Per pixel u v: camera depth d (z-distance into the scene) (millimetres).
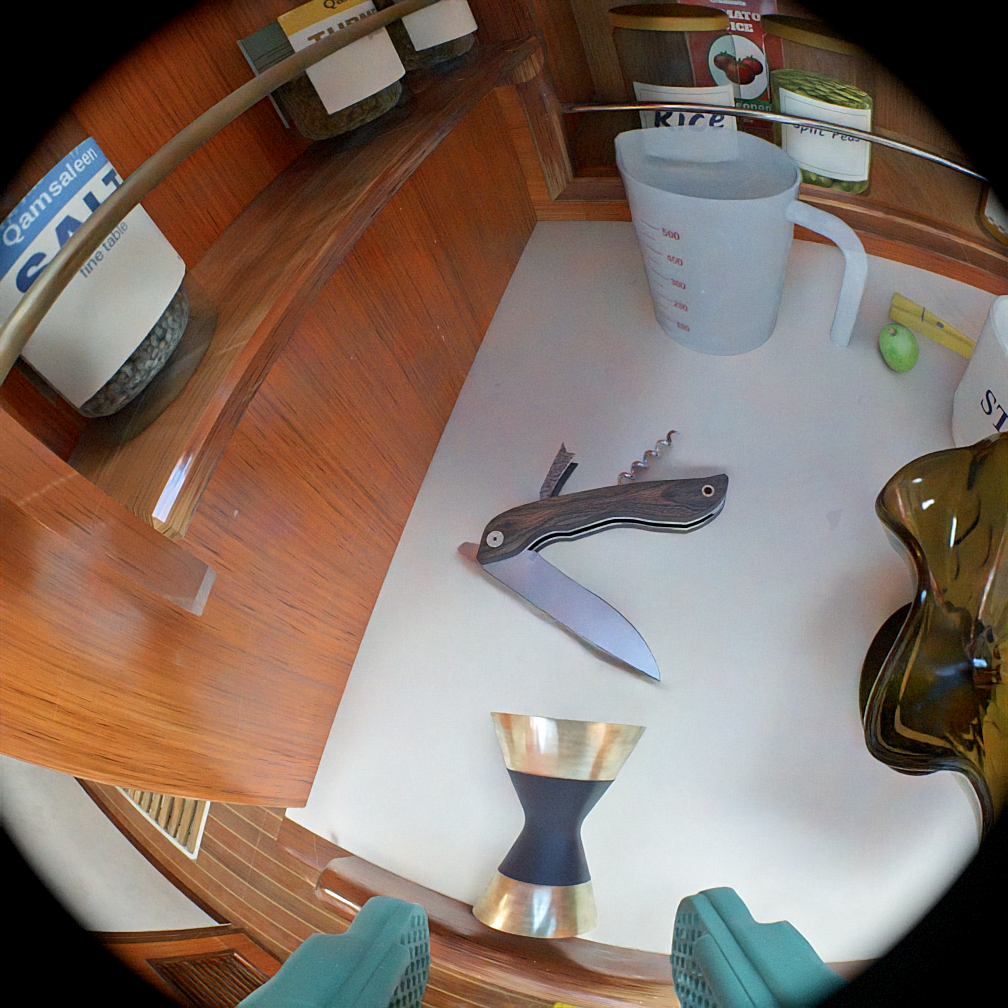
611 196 321
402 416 260
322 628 225
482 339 325
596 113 444
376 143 135
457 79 156
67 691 108
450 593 255
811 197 258
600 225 358
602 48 415
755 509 231
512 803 202
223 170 130
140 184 61
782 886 150
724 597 218
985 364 158
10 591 91
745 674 200
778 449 241
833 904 136
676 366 280
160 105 96
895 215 233
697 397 267
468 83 149
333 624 232
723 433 253
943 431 213
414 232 238
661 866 172
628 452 264
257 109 131
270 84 77
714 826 174
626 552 240
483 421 297
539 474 272
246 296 106
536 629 236
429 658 242
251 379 97
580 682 219
